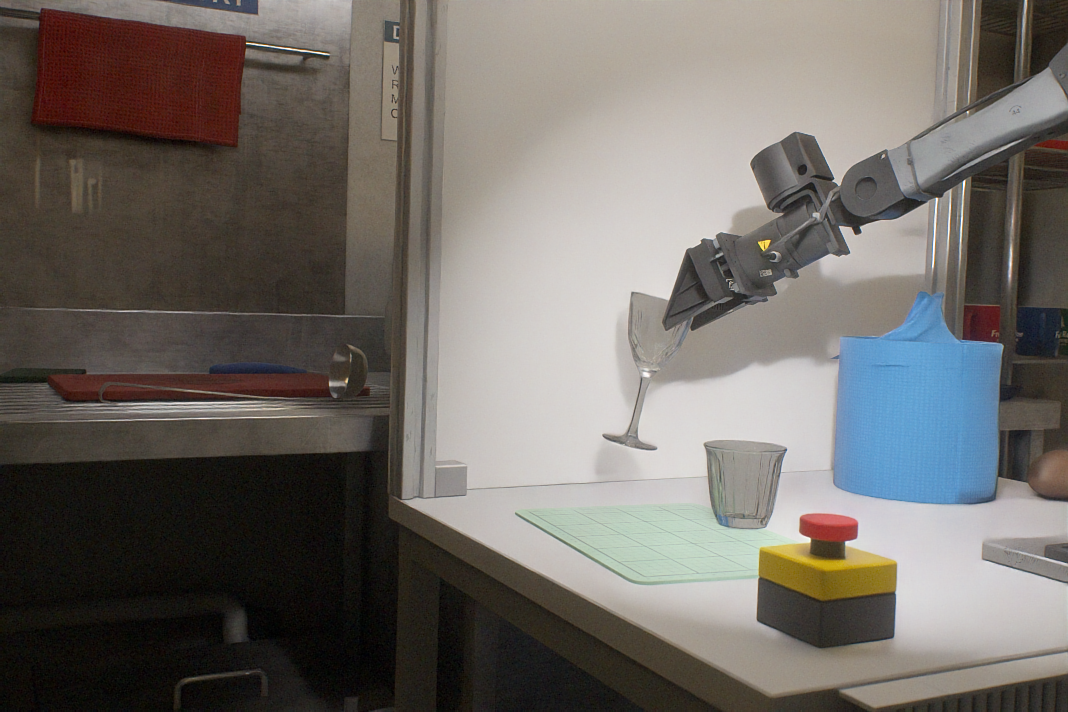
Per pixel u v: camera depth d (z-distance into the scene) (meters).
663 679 0.759
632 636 0.776
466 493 1.240
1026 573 0.963
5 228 1.692
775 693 0.644
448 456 1.267
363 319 1.936
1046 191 2.585
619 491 1.301
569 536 1.032
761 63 1.434
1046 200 2.585
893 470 1.303
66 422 1.134
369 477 1.906
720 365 1.434
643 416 1.385
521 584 0.934
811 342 1.501
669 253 1.388
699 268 1.198
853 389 1.344
